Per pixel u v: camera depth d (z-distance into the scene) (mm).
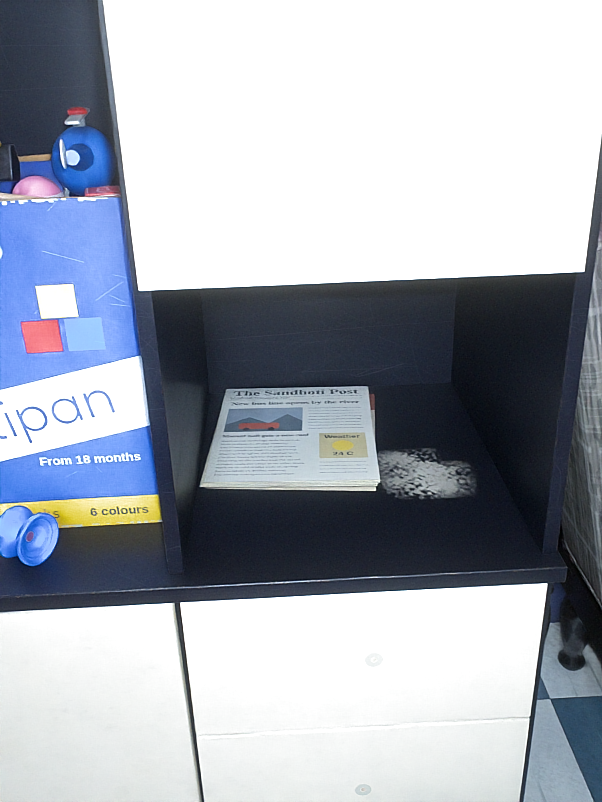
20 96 1015
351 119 612
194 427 973
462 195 640
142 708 864
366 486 951
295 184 631
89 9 976
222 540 861
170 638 824
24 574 818
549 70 603
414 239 654
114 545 859
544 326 780
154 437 743
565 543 1072
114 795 921
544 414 792
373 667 854
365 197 638
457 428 1079
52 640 818
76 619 808
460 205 644
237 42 585
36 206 737
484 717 893
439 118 614
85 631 815
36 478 863
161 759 899
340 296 1149
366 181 632
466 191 639
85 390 822
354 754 909
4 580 810
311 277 664
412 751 911
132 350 807
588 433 837
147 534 876
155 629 818
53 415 832
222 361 1184
